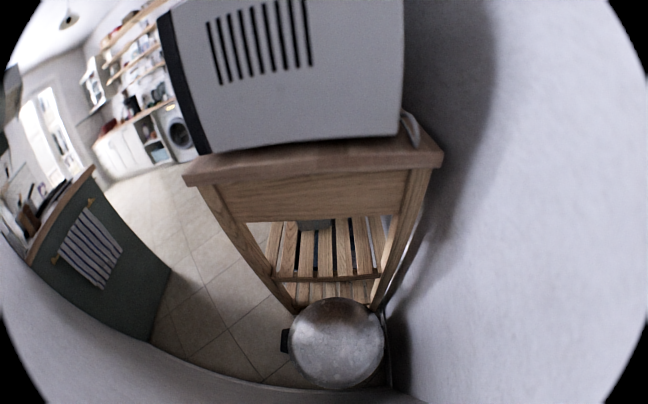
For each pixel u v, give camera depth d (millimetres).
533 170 112
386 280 572
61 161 1083
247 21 155
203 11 134
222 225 385
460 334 216
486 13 101
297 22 162
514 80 109
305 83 215
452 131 254
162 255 1161
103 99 1488
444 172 297
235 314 872
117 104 1873
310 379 363
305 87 218
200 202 1583
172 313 838
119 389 75
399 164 270
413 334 416
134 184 2101
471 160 217
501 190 163
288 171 279
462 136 230
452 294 264
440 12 180
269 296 951
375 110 238
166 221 1438
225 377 570
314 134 263
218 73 195
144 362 282
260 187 325
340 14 156
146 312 741
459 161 247
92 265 422
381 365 649
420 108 353
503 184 159
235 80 205
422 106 342
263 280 571
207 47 169
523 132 117
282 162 269
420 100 345
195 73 190
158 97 1778
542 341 68
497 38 106
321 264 580
